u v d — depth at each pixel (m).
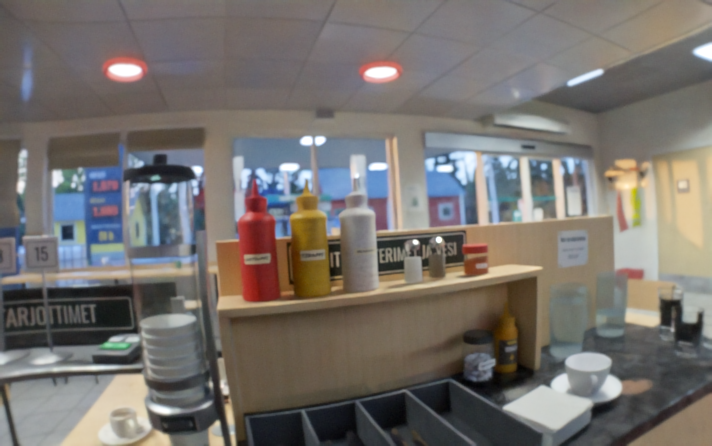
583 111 5.470
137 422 0.804
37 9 1.457
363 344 0.783
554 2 1.815
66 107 2.739
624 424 0.499
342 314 0.771
